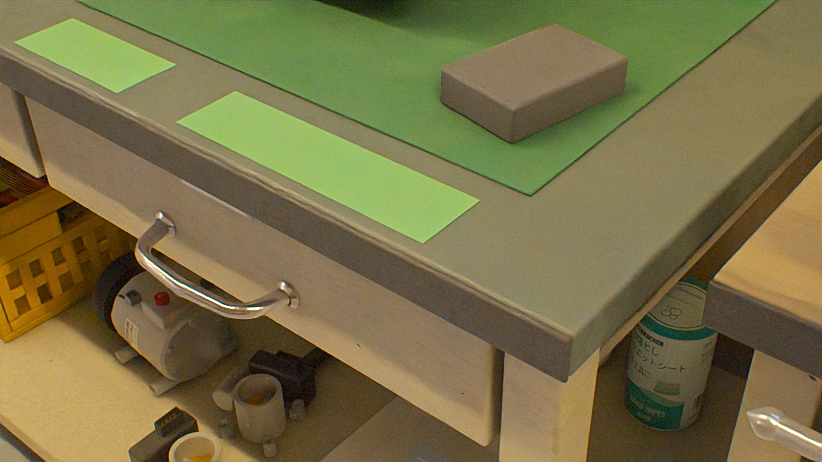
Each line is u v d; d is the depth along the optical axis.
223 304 0.672
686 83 0.669
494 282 0.511
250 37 0.730
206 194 0.692
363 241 0.546
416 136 0.619
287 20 0.751
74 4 0.785
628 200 0.565
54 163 0.831
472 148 0.607
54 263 1.450
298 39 0.726
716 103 0.648
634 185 0.577
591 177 0.584
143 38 0.736
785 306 0.494
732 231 1.297
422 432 1.180
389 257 0.538
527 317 0.491
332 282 0.646
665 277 0.552
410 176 0.587
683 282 1.253
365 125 0.633
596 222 0.550
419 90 0.664
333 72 0.686
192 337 1.326
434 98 0.655
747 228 1.279
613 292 0.504
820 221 0.547
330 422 1.306
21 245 1.383
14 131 0.853
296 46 0.717
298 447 1.273
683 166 0.591
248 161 0.604
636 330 1.233
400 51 0.708
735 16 0.743
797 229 0.541
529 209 0.560
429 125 0.629
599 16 0.747
